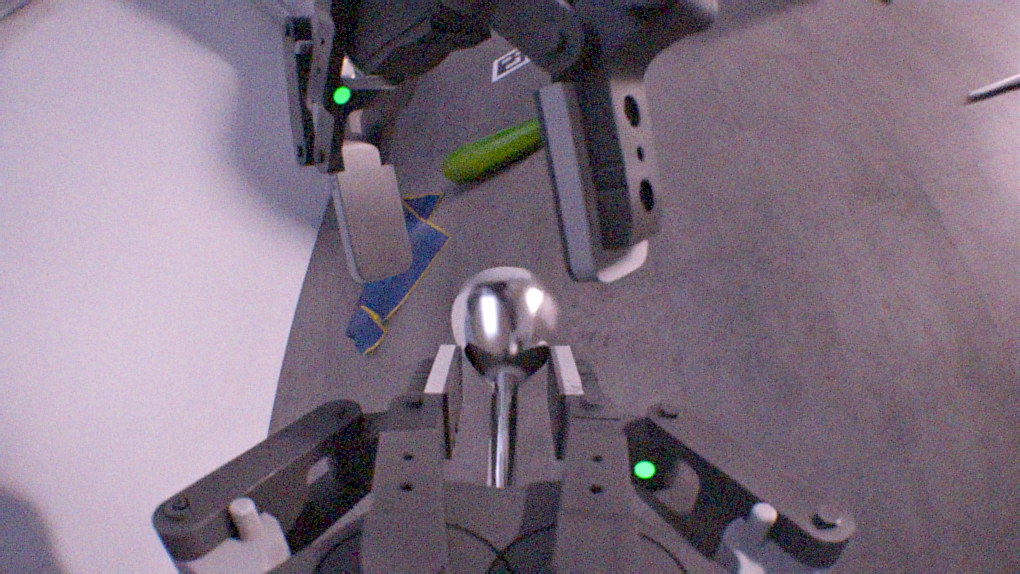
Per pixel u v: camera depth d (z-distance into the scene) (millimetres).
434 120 806
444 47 106
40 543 307
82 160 482
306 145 144
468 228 573
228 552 63
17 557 278
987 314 192
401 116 926
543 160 548
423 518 61
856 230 281
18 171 387
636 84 77
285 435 91
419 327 540
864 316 254
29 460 331
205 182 688
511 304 148
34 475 330
